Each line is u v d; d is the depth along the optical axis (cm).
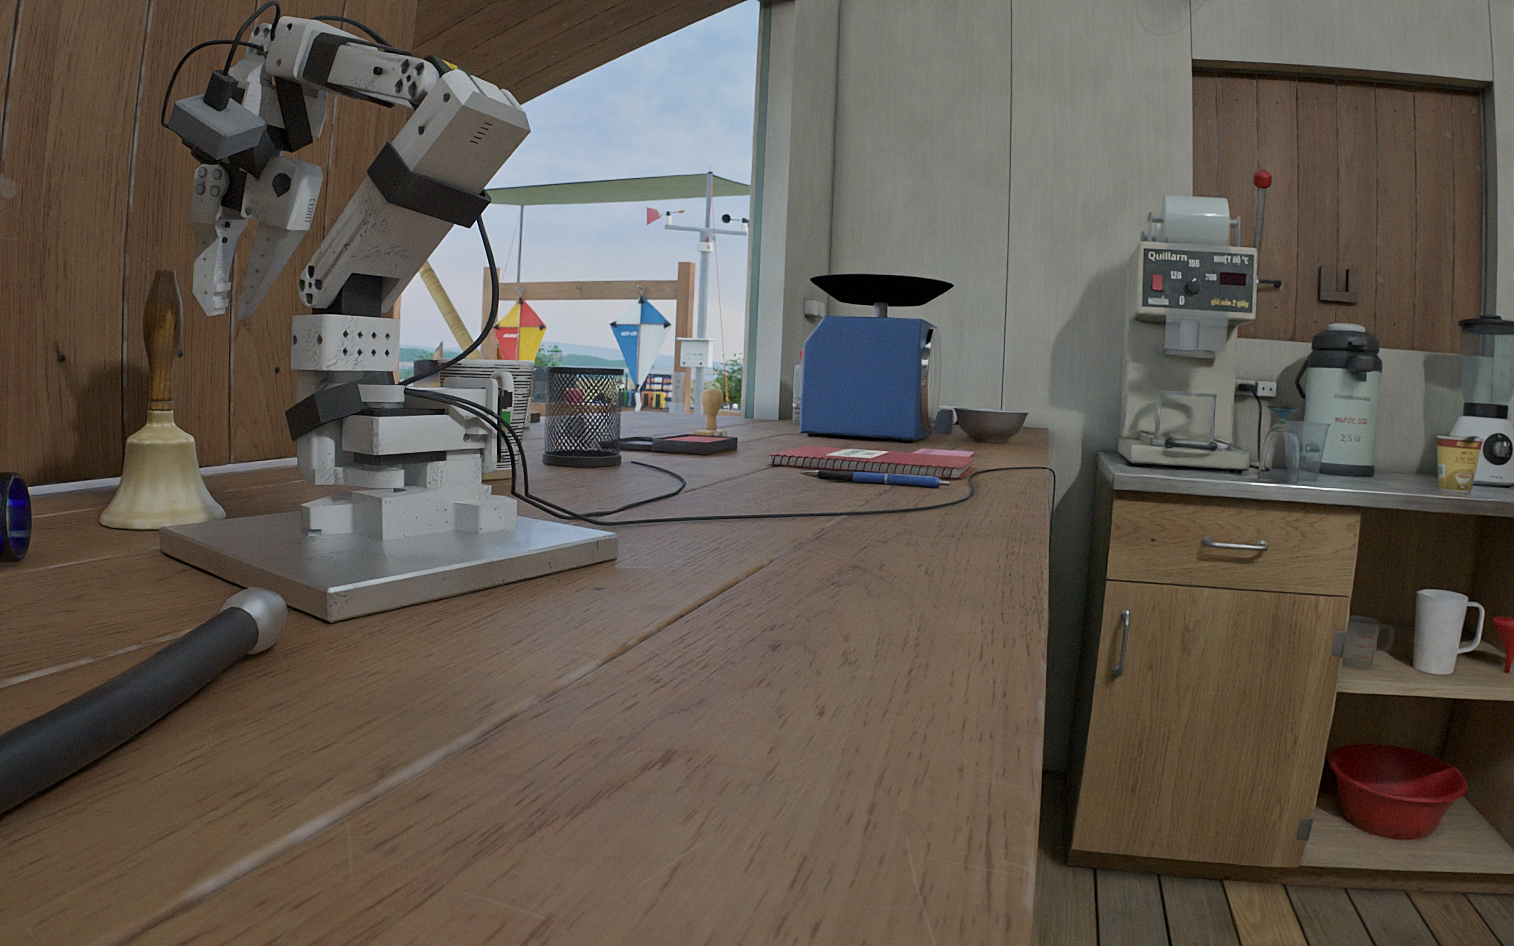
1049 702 231.6
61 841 14.8
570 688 27.7
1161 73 210.2
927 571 47.9
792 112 198.5
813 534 58.4
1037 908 165.5
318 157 80.2
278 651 28.4
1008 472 104.4
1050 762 232.5
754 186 201.4
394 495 42.1
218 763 19.6
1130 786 171.1
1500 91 183.3
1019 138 222.6
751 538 55.5
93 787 17.2
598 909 15.7
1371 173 204.3
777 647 33.3
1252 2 201.0
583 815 19.4
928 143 229.7
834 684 29.4
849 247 238.3
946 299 231.8
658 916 15.6
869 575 46.4
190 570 38.0
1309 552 157.7
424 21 166.4
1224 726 164.7
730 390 818.9
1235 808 164.8
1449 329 201.3
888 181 233.7
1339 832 172.0
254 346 75.2
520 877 16.5
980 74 224.0
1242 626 162.6
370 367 43.8
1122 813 171.9
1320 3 195.6
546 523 48.9
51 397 55.5
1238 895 165.5
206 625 24.4
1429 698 199.7
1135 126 213.5
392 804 18.9
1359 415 179.2
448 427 45.2
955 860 18.1
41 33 50.4
